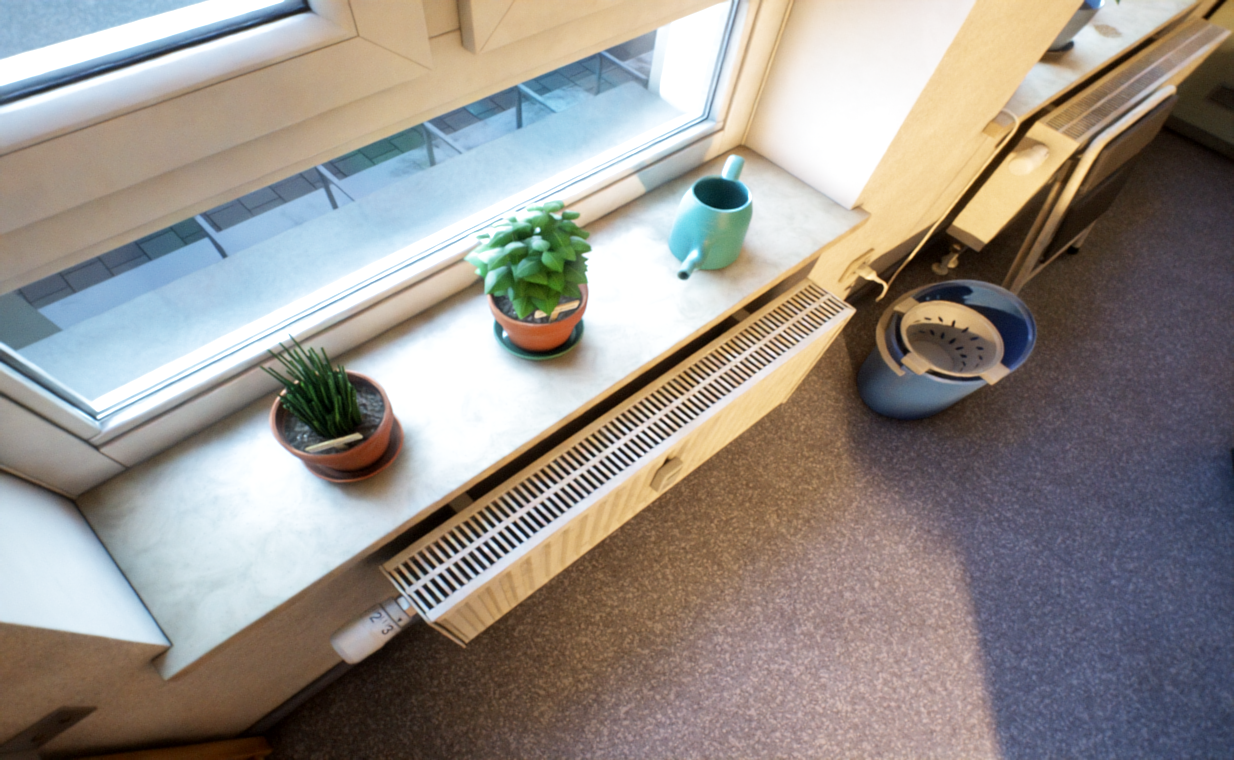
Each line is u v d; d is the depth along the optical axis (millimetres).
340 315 838
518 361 907
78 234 534
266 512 771
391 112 644
